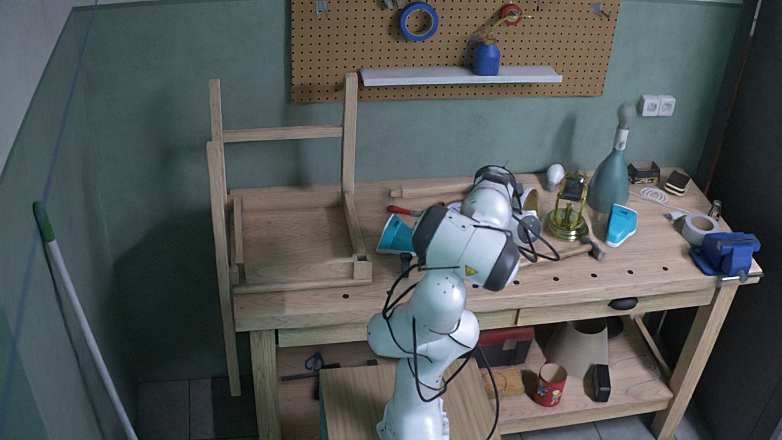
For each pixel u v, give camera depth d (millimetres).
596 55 2443
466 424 2028
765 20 2425
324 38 2250
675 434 2892
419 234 1535
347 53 2291
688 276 2294
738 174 2669
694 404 3019
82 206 2148
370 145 2520
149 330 2806
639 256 2359
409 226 2410
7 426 1543
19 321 713
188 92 2291
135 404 2818
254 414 2875
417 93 2413
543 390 2627
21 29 1540
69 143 2009
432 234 1523
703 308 2520
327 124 2446
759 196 2543
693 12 2432
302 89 2334
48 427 1583
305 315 2084
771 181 2467
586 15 2352
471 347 1801
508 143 2611
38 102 1687
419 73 2325
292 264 2115
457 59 2368
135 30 2143
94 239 2300
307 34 2232
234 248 2240
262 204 2377
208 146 1853
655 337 3325
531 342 2765
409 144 2544
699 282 2304
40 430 1566
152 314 2764
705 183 2864
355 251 2219
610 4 2342
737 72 2588
